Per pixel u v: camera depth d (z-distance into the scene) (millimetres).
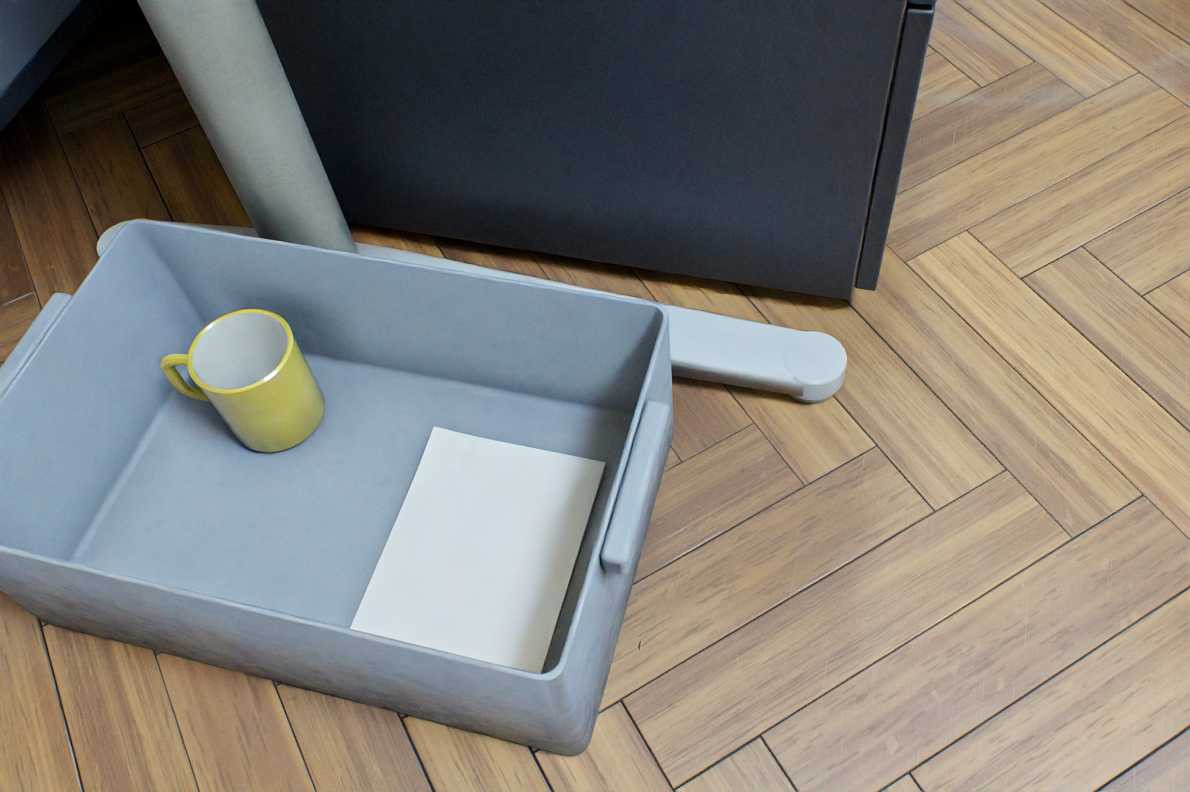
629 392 851
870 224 833
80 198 1089
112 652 801
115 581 662
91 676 791
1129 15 1129
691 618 781
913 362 896
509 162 881
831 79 728
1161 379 869
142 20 1256
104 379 841
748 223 865
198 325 943
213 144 794
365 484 862
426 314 836
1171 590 767
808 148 784
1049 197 991
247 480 872
